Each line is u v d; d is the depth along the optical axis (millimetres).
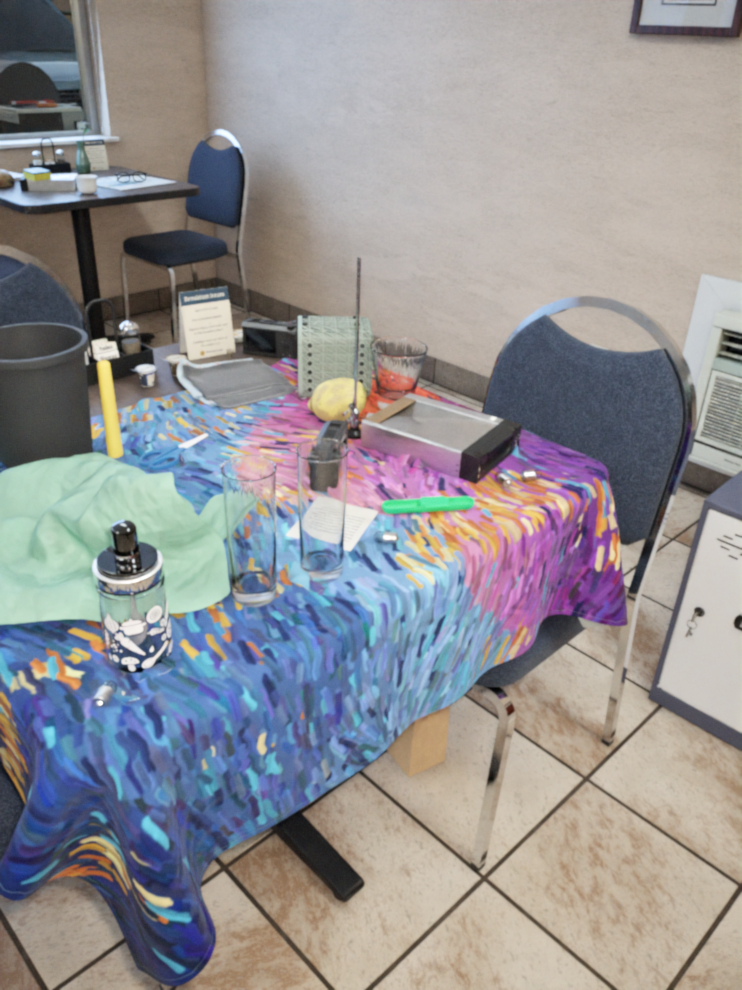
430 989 1267
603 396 1425
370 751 994
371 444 1248
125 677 791
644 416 1377
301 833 1447
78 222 3354
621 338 2788
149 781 727
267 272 4123
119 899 824
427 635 998
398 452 1224
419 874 1444
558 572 1230
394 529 1051
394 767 1656
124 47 3644
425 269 3338
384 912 1378
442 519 1077
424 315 3428
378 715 976
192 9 3794
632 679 1912
